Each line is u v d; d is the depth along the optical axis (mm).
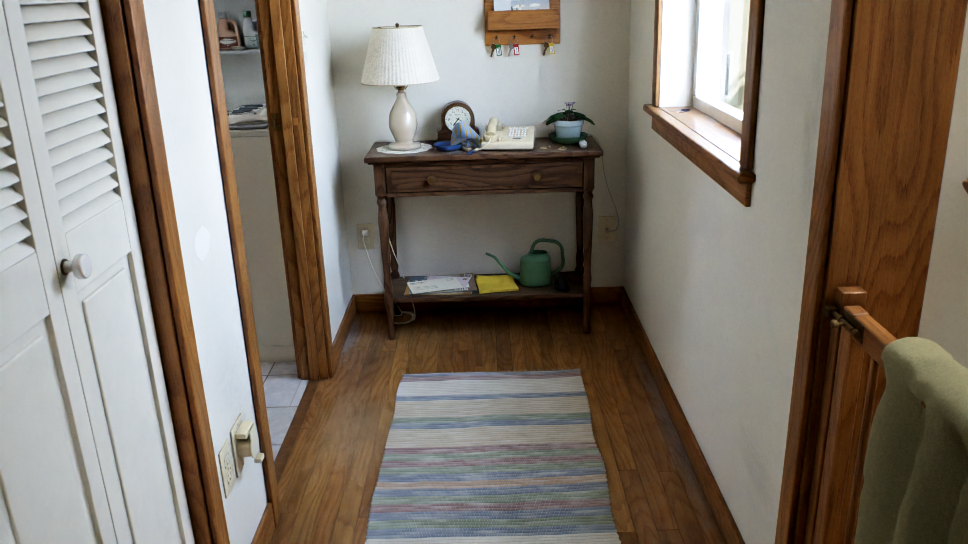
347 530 2172
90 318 1298
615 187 3468
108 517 1325
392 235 3463
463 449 2530
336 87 3320
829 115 1361
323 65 3111
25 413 1103
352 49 3271
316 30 2995
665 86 2740
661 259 2809
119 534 1362
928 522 1101
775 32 1641
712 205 2151
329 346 2995
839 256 1414
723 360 2092
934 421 1058
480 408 2773
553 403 2790
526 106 3352
